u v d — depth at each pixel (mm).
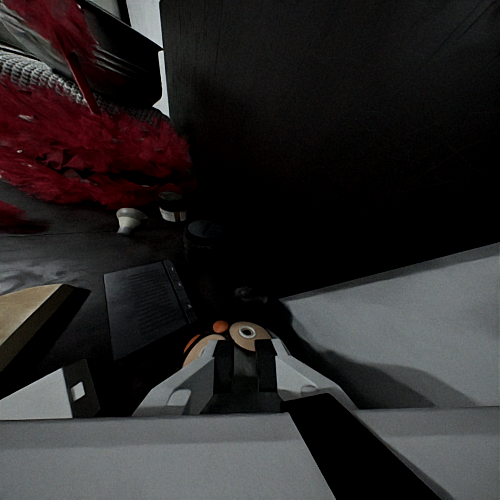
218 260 332
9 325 143
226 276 304
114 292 192
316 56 147
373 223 145
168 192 332
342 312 224
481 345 122
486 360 122
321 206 185
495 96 83
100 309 195
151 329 175
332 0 127
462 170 97
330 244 188
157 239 321
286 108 189
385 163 127
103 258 250
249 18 199
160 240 322
